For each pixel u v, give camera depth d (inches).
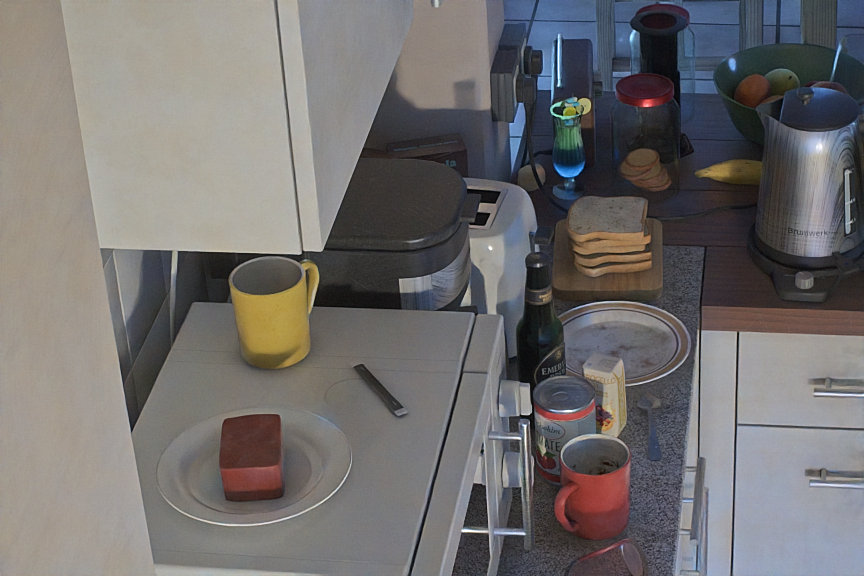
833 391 110.14
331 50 70.31
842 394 110.05
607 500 92.19
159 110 68.10
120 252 88.55
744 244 114.26
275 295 85.62
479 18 110.98
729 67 124.91
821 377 111.45
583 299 110.37
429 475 80.92
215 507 79.41
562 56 124.47
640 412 101.65
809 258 109.62
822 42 185.24
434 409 84.62
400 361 87.70
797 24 220.95
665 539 93.31
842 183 107.88
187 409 85.68
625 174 118.58
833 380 111.43
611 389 98.16
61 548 44.02
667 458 98.38
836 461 114.20
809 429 113.39
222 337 90.11
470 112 114.02
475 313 97.00
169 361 88.78
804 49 125.93
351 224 91.93
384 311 91.06
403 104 114.43
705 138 124.80
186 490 80.10
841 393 110.05
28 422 41.87
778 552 118.19
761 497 116.32
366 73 76.24
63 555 44.16
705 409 113.82
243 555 77.46
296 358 87.69
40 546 42.73
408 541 77.56
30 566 42.17
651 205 118.46
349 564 76.63
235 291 86.13
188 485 80.62
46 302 42.71
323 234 70.10
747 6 193.49
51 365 43.13
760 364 111.65
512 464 91.40
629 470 92.48
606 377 97.82
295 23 65.67
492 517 89.05
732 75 125.06
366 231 91.34
